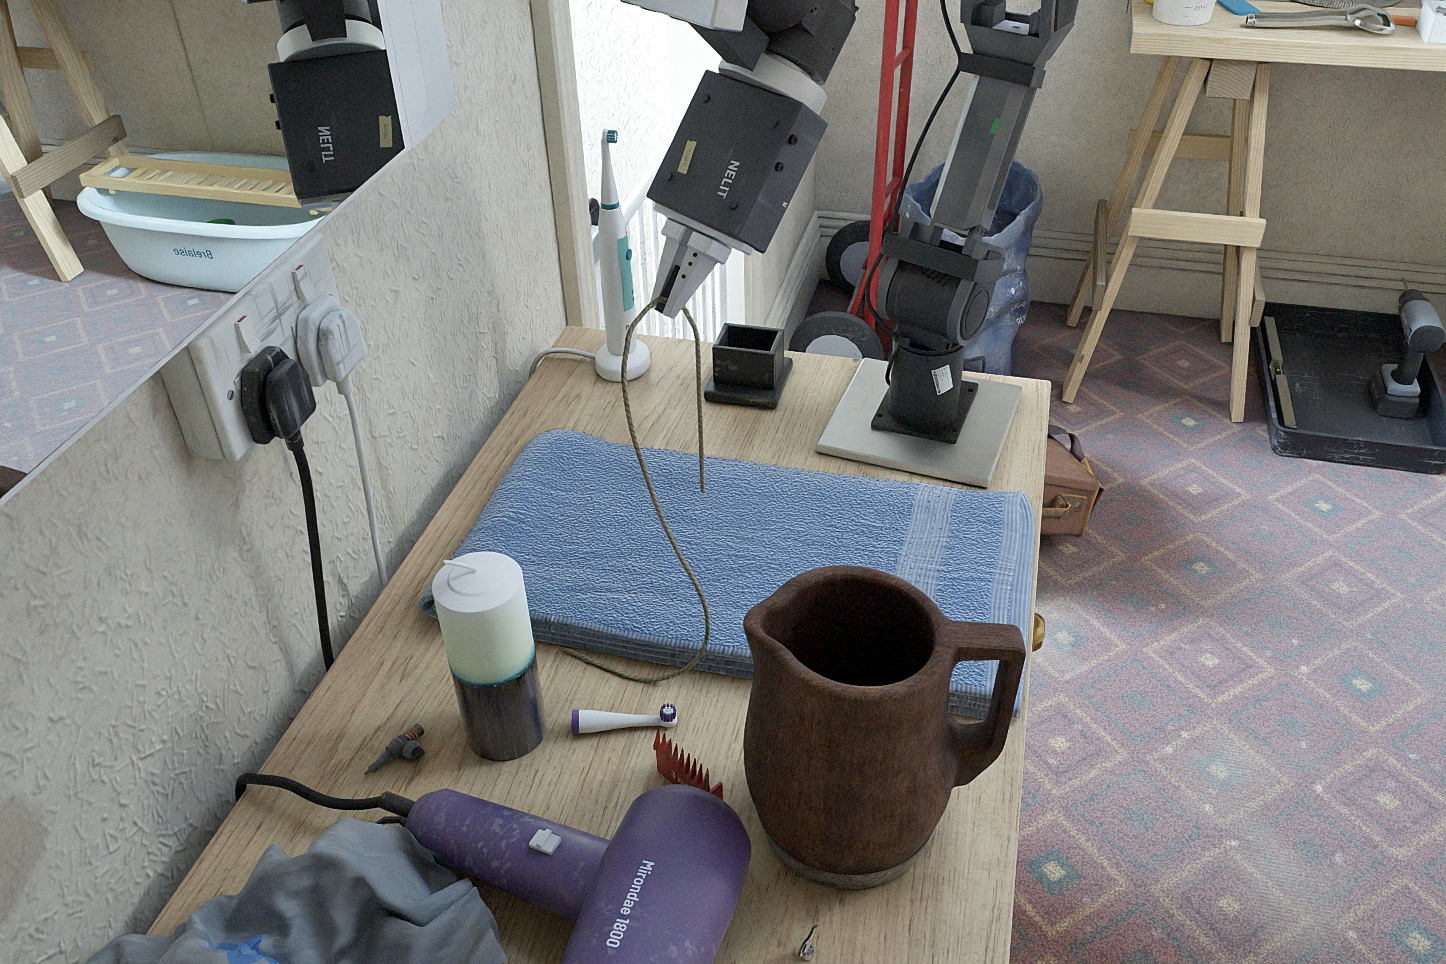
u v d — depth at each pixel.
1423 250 2.662
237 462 0.812
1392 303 2.726
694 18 0.648
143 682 0.749
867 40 2.686
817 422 1.145
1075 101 2.654
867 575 0.716
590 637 0.905
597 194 2.379
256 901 0.707
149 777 0.767
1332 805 1.767
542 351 1.246
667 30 2.032
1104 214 2.654
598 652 0.913
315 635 0.941
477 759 0.834
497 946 0.677
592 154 2.329
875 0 2.630
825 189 2.924
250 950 0.690
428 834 0.747
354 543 0.981
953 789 0.806
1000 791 0.804
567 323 1.392
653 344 1.263
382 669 0.903
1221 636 2.042
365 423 0.972
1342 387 2.619
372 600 1.024
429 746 0.844
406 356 1.024
